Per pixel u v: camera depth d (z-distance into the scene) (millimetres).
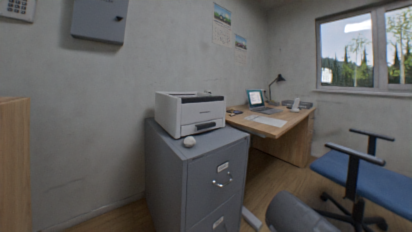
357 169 529
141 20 948
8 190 302
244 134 720
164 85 1070
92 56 762
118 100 859
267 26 2235
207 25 1349
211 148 553
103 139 794
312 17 1672
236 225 678
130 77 909
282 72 2018
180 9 1152
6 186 296
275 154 1557
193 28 1242
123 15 792
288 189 1039
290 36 1926
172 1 1102
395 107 1042
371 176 606
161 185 625
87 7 671
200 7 1293
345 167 699
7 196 298
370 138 778
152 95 1009
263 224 749
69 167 676
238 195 677
